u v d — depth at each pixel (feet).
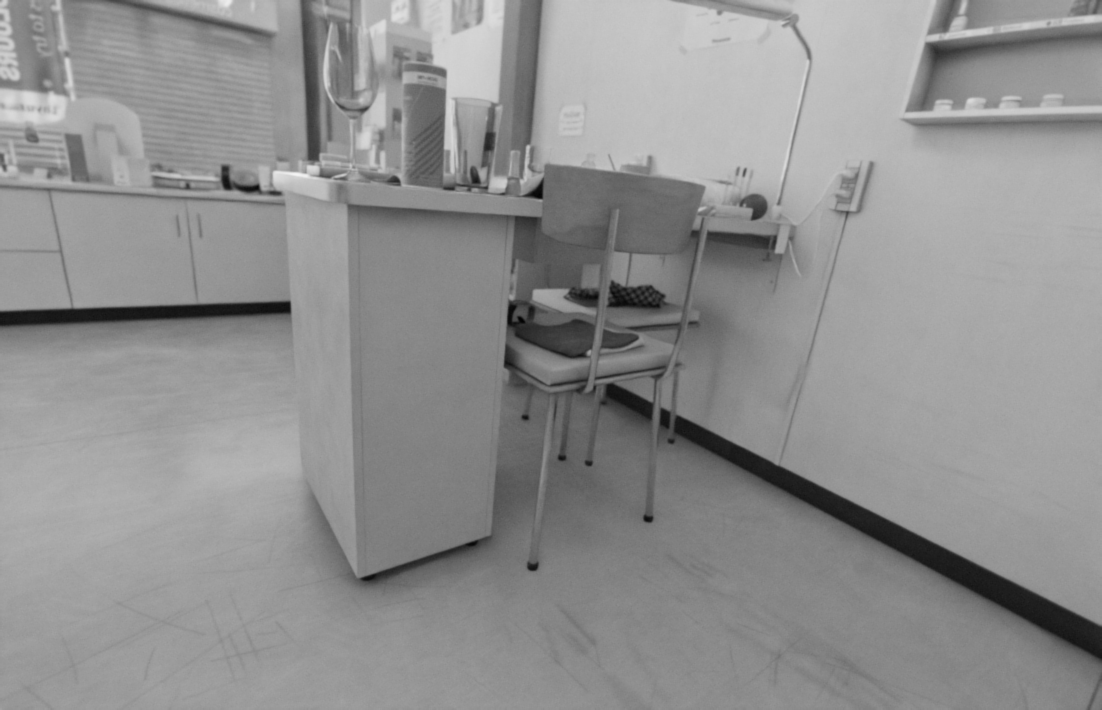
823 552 4.168
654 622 3.296
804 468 4.885
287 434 5.108
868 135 4.109
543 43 7.185
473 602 3.305
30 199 6.821
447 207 2.728
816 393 4.709
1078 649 3.409
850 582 3.846
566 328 3.868
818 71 4.351
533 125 7.591
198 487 4.137
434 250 2.850
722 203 4.682
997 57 3.404
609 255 2.936
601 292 3.016
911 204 3.931
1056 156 3.258
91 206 7.194
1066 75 3.153
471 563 3.647
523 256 3.925
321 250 3.001
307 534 3.749
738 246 5.168
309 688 2.632
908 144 3.898
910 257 3.980
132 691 2.516
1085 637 3.389
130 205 7.432
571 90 6.846
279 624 2.983
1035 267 3.405
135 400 5.450
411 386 3.039
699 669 2.986
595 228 2.990
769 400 5.098
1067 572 3.449
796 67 4.492
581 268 7.068
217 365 6.605
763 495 4.933
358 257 2.629
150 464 4.367
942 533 4.022
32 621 2.820
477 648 2.975
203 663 2.699
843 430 4.551
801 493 4.910
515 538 3.960
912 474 4.147
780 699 2.846
